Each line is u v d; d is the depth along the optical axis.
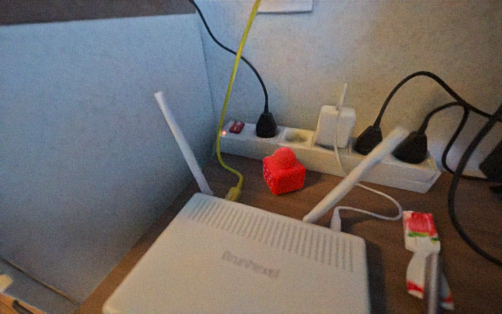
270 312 0.142
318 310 0.142
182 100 0.324
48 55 0.163
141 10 0.230
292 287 0.154
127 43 0.222
